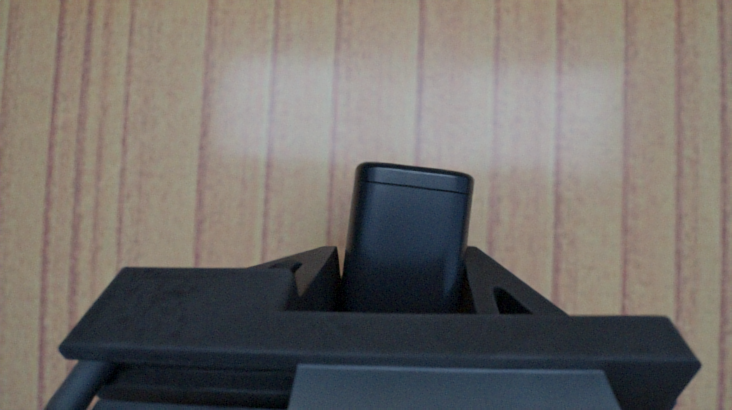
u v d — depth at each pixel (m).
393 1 0.157
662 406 0.052
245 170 0.157
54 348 0.159
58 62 0.163
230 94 0.159
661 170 0.149
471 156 0.153
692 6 0.151
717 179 0.148
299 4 0.159
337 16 0.158
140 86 0.161
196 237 0.157
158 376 0.059
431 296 0.091
